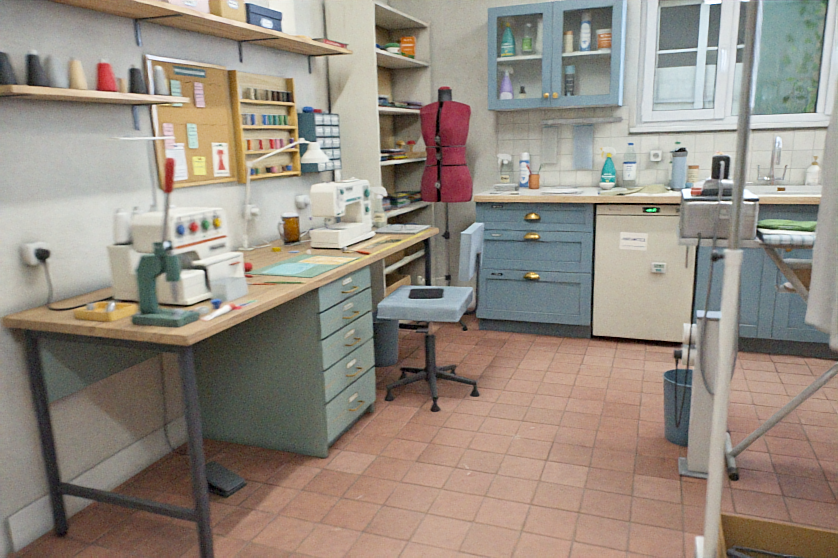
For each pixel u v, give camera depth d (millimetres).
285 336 2550
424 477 2451
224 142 2944
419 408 3081
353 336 2758
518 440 2726
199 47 2775
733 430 2765
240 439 2747
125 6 2207
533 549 2011
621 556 1968
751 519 1683
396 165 4766
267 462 2601
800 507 2199
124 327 1823
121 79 2228
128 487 2446
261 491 2389
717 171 2270
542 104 4067
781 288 2463
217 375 2715
